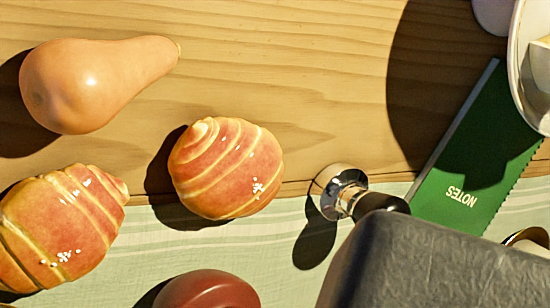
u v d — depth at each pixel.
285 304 0.837
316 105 0.749
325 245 0.835
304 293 0.847
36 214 0.577
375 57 0.767
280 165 0.698
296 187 0.778
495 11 0.812
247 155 0.663
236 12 0.657
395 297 0.081
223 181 0.657
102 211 0.606
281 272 0.814
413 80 0.810
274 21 0.683
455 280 0.082
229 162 0.655
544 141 0.988
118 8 0.597
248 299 0.711
